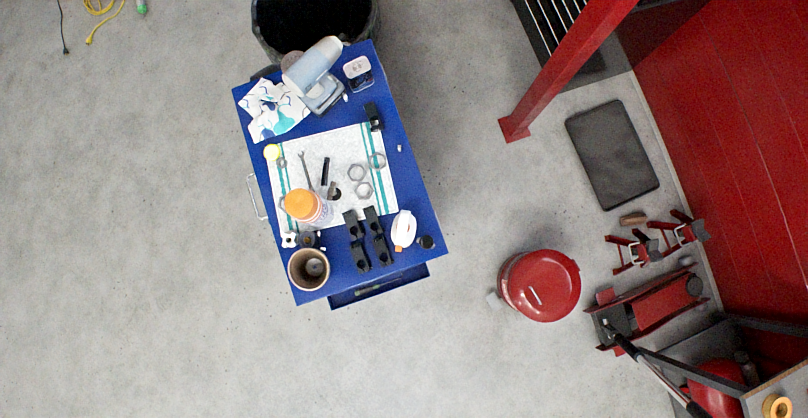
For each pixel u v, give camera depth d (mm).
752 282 1859
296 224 1249
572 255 2176
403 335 2144
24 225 2225
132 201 2231
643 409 2087
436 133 2250
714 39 1629
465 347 2135
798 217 1493
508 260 2076
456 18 2318
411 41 2305
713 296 2143
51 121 2289
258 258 2192
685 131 2024
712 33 1627
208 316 2163
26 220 2228
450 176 2225
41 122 2289
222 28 2330
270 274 2183
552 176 2220
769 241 1684
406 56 2296
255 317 2161
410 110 2264
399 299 2163
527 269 1781
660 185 2209
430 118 2259
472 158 2234
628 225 2154
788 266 1610
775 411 1220
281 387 2122
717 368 1708
